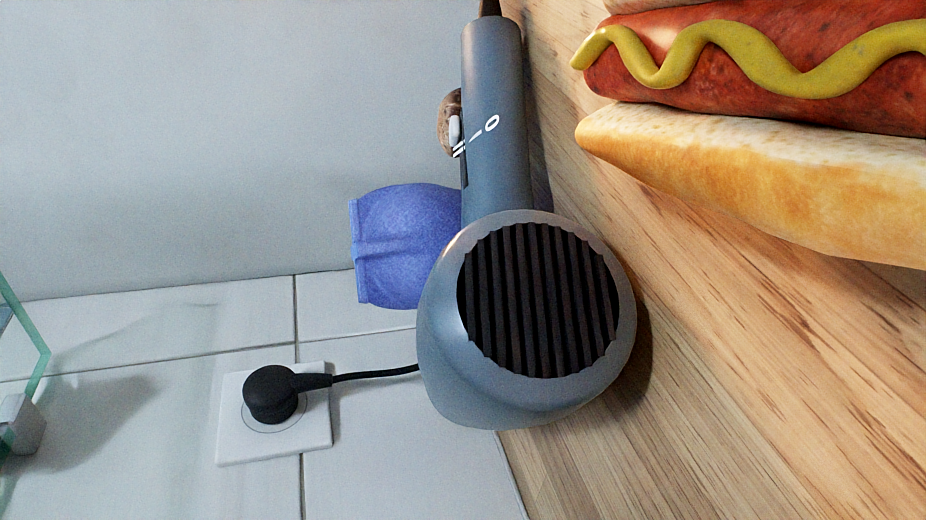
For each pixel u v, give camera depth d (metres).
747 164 0.093
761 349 0.151
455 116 0.275
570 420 0.280
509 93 0.263
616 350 0.182
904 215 0.070
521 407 0.176
